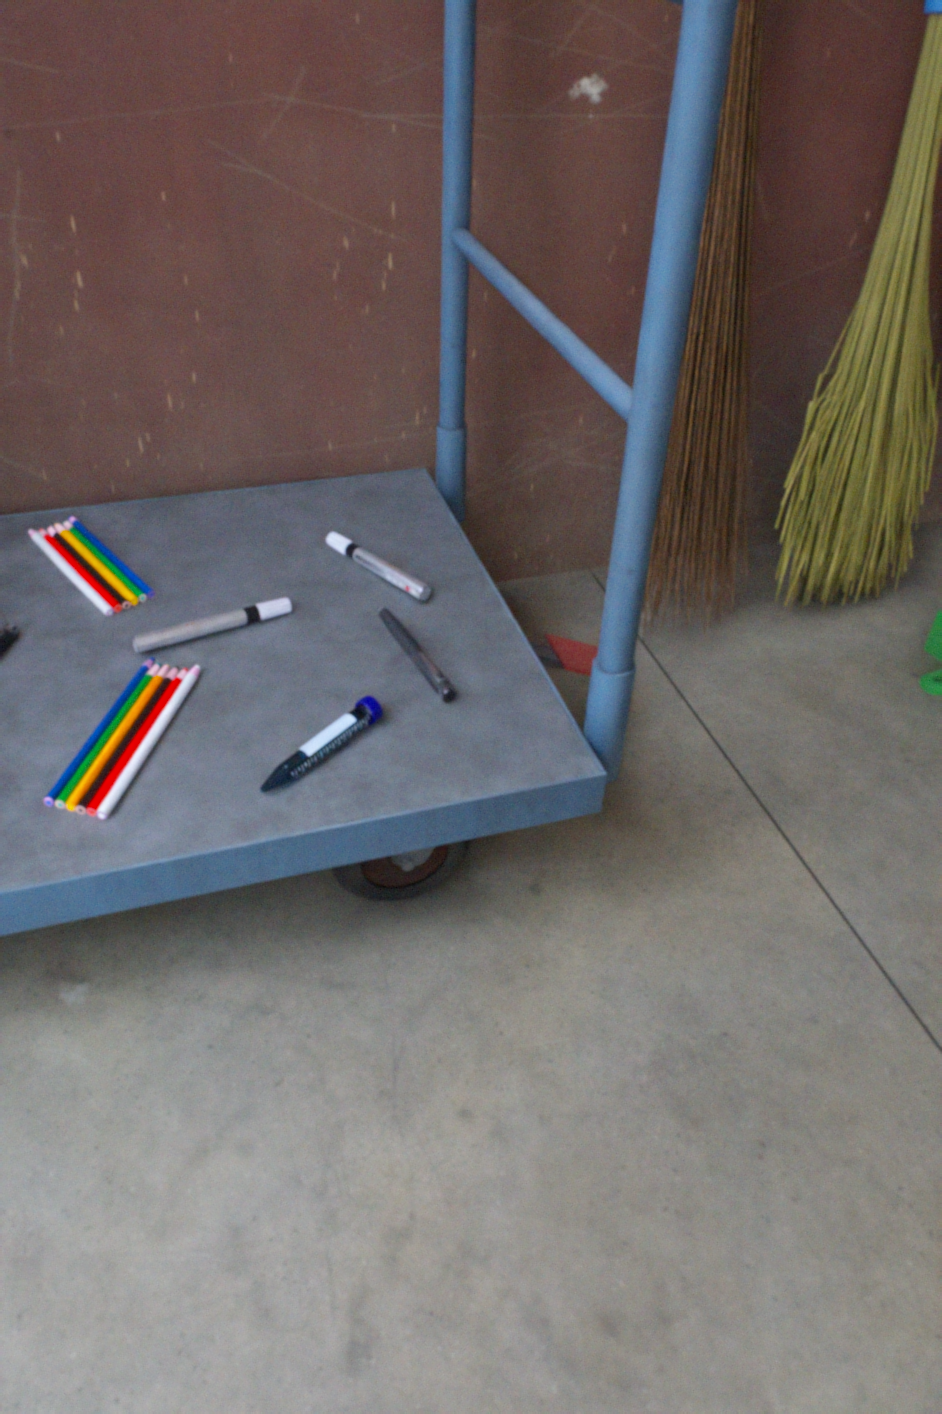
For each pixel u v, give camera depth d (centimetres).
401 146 100.7
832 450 121.1
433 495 113.5
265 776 79.0
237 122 95.4
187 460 113.6
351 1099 79.7
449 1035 84.3
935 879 99.1
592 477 130.6
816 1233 73.2
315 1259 70.7
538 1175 75.7
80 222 96.5
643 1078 82.0
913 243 111.3
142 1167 75.1
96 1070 80.8
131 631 92.6
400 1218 73.0
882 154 115.9
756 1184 75.8
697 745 112.7
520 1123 78.7
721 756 111.5
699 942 92.4
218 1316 67.8
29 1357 65.6
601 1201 74.4
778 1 102.9
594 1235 72.6
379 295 108.8
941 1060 84.1
